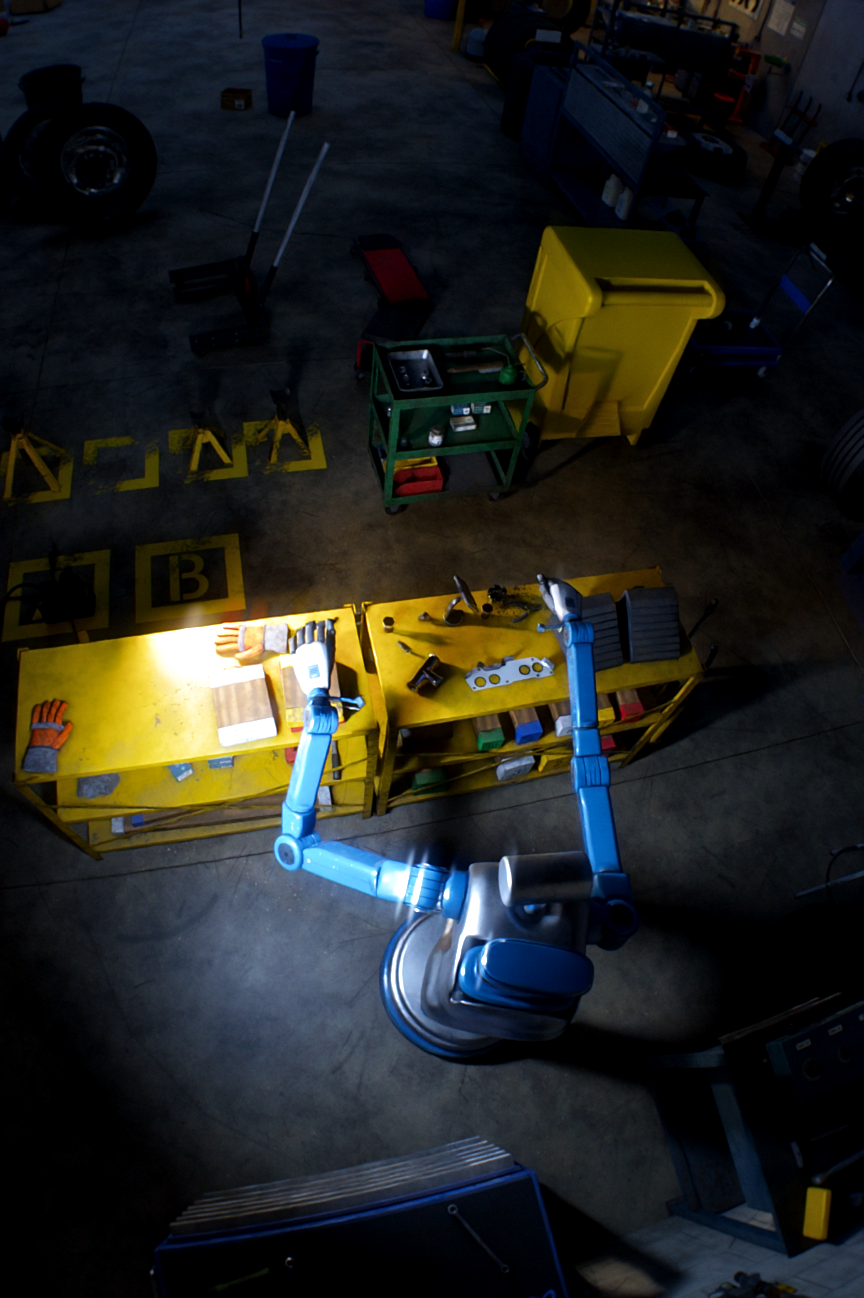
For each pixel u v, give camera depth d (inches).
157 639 96.89
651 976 114.09
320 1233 59.70
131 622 139.46
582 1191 94.07
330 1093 98.95
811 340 230.58
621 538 167.06
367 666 117.48
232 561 150.39
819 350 228.13
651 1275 72.23
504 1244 60.80
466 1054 100.23
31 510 151.51
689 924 119.68
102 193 209.54
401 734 110.60
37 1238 79.86
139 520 153.45
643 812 130.60
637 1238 87.37
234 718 90.42
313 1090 98.89
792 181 319.24
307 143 268.85
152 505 156.13
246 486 162.19
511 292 219.26
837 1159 69.96
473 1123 98.71
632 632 103.11
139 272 205.61
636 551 165.44
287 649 98.61
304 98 279.81
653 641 103.85
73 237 214.74
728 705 145.52
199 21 370.02
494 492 162.76
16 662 131.25
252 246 191.94
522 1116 99.93
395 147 274.17
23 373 175.77
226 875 115.58
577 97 227.97
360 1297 56.46
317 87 309.22
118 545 149.17
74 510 152.89
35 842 113.49
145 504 156.06
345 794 121.31
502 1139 97.72
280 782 105.01
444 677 99.20
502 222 245.56
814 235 269.64
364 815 122.32
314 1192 68.44
